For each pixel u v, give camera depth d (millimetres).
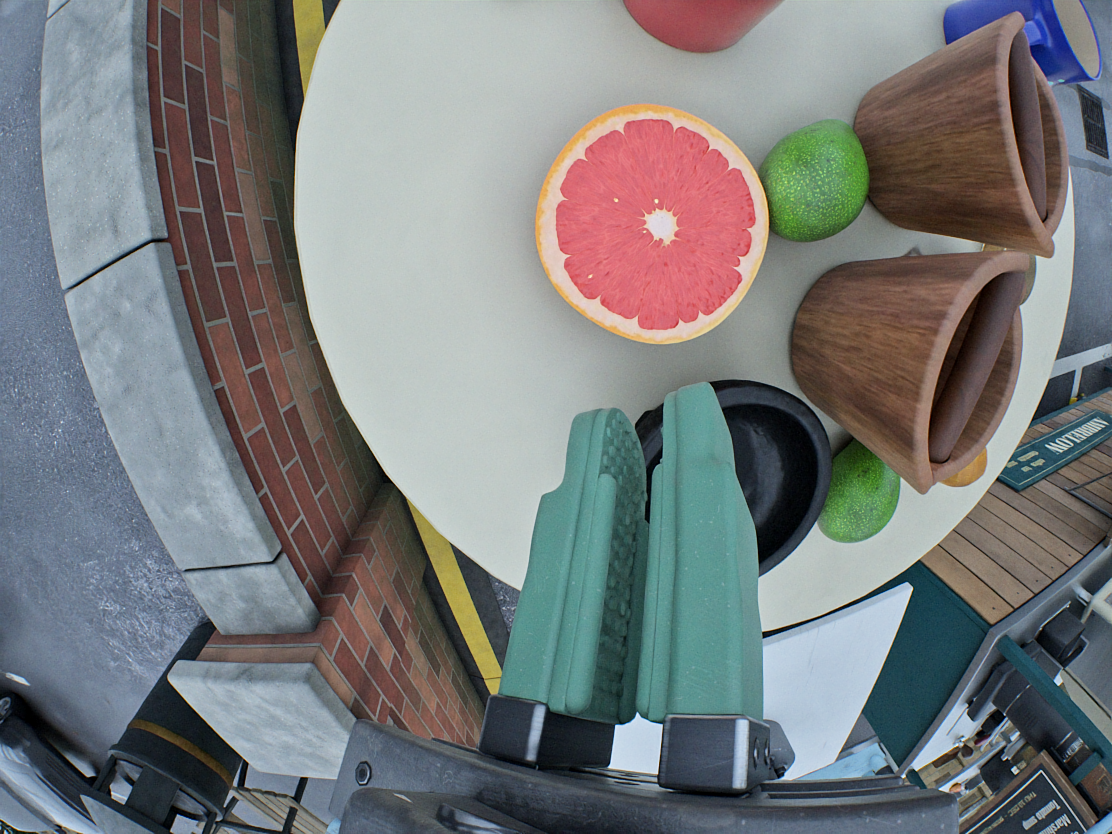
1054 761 409
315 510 919
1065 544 773
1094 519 782
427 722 1183
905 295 151
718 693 52
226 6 592
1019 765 1343
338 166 193
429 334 230
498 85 186
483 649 1623
